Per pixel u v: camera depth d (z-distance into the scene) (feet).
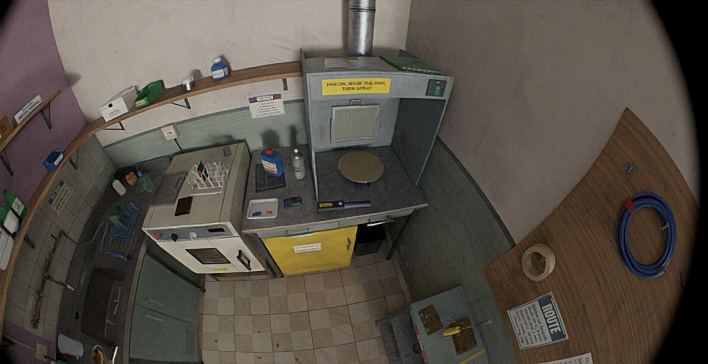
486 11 1.336
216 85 2.558
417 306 2.371
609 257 0.501
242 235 3.197
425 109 2.944
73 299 1.479
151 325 2.255
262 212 3.282
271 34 2.779
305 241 3.845
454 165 2.651
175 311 3.101
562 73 0.821
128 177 3.572
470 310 2.215
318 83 2.037
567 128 0.924
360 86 2.133
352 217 3.248
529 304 1.262
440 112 2.586
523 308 1.329
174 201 2.918
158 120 3.310
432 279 3.438
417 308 2.352
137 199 3.415
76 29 1.089
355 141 4.193
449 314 2.230
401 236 4.449
